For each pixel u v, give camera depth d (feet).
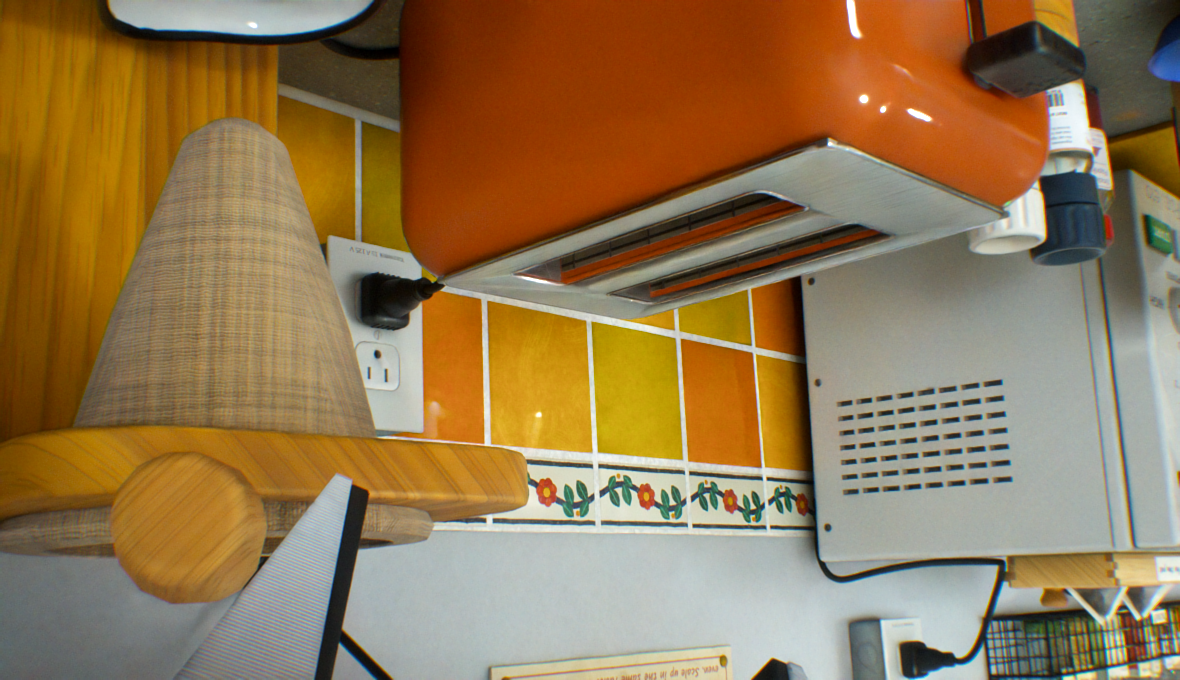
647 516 3.125
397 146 2.741
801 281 3.692
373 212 2.653
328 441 0.883
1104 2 2.332
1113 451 2.975
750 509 3.457
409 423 2.443
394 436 2.582
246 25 1.287
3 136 1.199
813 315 3.640
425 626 2.583
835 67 1.293
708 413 3.400
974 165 1.475
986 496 3.185
